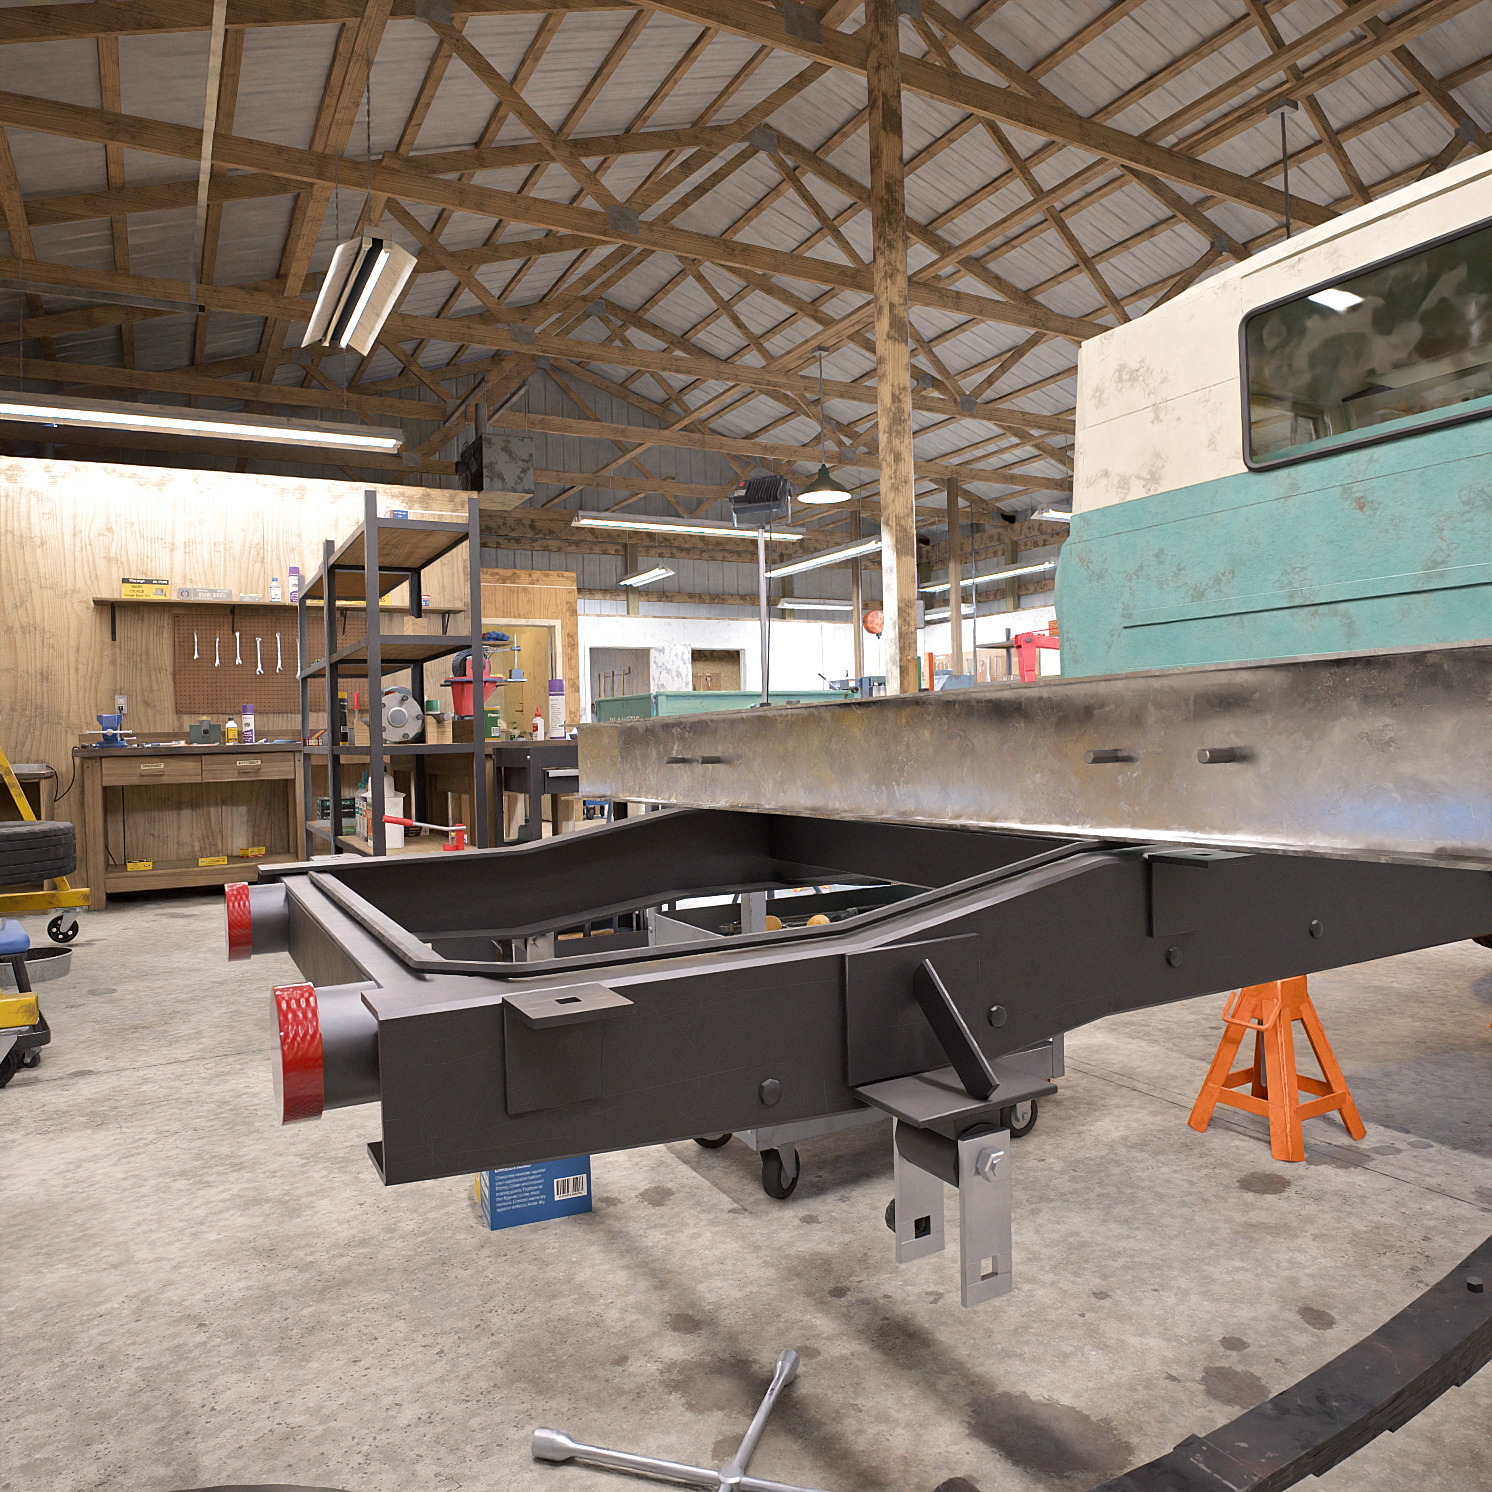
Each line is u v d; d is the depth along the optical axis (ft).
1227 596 7.353
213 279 27.095
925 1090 2.395
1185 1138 7.426
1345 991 11.235
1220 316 7.322
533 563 44.957
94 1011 11.804
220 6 12.595
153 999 12.332
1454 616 6.035
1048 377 37.255
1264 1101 7.172
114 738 19.397
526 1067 2.077
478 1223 6.430
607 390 46.032
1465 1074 8.484
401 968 2.500
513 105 18.576
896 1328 5.170
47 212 20.405
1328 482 6.679
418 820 15.346
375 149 23.414
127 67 17.605
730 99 26.762
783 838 5.464
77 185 20.722
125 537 21.125
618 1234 6.250
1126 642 8.143
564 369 45.102
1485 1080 8.321
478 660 12.498
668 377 44.802
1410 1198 6.332
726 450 34.685
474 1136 2.043
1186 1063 9.067
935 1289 5.526
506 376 37.548
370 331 16.692
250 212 24.469
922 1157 2.404
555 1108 2.121
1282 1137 7.002
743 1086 2.326
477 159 24.532
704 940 2.389
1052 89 24.988
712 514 49.040
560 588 36.775
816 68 21.643
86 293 18.450
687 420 32.693
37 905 15.848
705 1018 2.283
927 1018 2.480
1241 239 28.182
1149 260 29.990
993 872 2.789
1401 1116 7.653
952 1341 5.041
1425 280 7.773
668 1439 4.379
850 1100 2.461
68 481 20.648
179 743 21.059
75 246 23.153
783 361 27.661
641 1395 4.686
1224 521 7.355
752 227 33.286
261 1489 3.068
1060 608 8.748
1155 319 7.804
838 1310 5.352
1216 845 2.647
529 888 4.975
